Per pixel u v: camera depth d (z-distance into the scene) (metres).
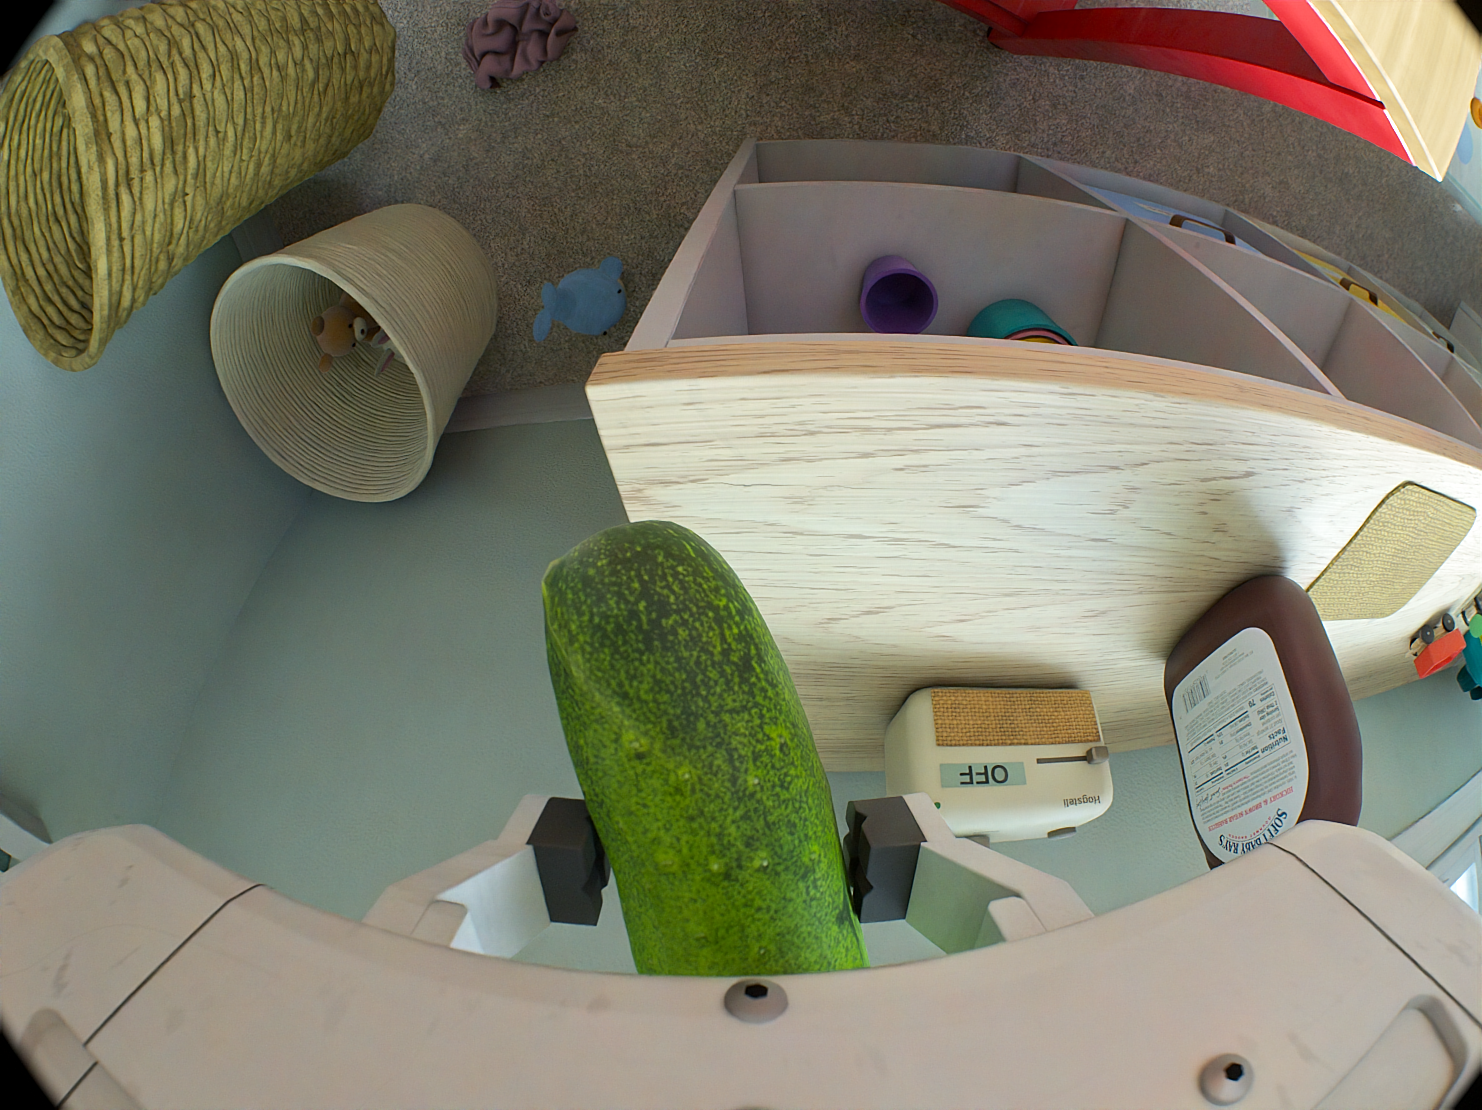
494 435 0.820
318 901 0.360
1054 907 0.055
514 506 0.701
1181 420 0.146
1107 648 0.261
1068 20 0.251
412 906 0.052
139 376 0.389
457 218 0.630
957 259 0.371
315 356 0.671
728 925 0.065
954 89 0.476
